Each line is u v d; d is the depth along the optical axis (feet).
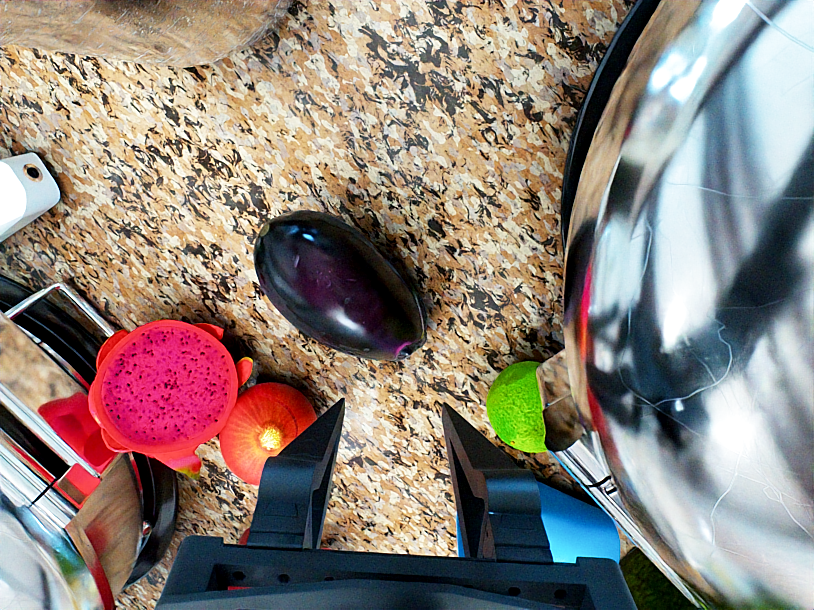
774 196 0.487
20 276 1.395
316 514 0.739
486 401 1.260
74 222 1.305
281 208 1.189
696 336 0.557
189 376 1.187
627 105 0.591
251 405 1.176
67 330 1.410
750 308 0.518
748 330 0.524
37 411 1.107
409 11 1.002
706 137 0.518
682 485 0.634
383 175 1.120
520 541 0.596
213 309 1.315
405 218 1.143
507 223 1.105
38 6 0.476
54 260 1.356
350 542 1.500
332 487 1.441
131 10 0.606
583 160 1.022
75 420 1.156
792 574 0.604
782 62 0.473
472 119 1.048
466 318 1.196
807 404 0.515
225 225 1.229
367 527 1.468
